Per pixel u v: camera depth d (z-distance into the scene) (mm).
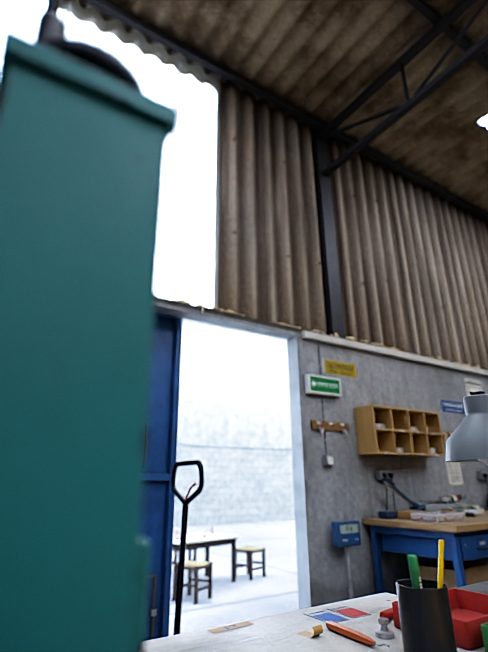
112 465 198
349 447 3359
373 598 995
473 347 4897
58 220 219
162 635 2399
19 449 180
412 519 2959
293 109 4147
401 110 3515
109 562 186
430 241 5067
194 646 712
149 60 3538
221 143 3710
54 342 200
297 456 3140
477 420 777
